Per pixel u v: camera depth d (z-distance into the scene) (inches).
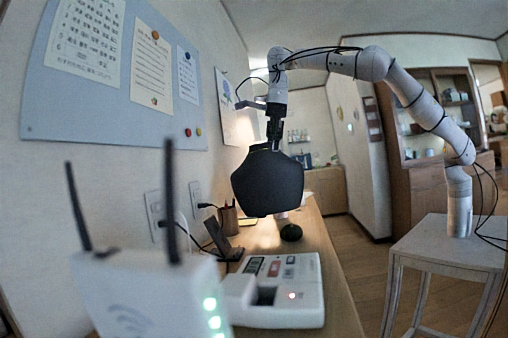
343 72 20.61
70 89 11.08
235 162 49.13
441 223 22.50
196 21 35.86
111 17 14.56
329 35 83.03
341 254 79.32
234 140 49.43
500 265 8.30
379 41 79.15
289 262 15.13
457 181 17.49
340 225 114.74
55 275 8.02
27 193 7.65
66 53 10.41
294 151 159.39
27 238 6.99
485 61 61.06
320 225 27.49
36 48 7.91
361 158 93.88
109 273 5.24
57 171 9.99
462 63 66.71
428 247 18.21
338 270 15.14
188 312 4.63
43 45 8.41
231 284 11.84
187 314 4.64
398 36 76.43
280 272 13.97
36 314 5.55
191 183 27.08
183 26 30.18
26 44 7.19
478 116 56.03
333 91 129.76
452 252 14.94
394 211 75.49
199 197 28.68
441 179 57.35
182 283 4.68
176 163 24.71
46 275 7.41
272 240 25.10
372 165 81.13
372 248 76.86
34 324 5.06
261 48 91.67
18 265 5.83
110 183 14.46
